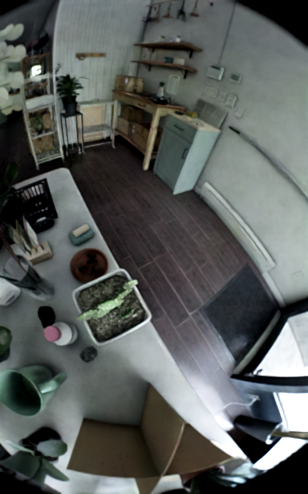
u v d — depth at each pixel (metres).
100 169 1.929
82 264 0.480
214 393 0.807
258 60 0.394
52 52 0.857
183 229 1.582
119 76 1.432
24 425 0.184
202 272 1.361
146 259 1.362
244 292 1.290
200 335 1.073
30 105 1.134
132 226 1.520
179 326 1.102
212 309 1.185
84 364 0.348
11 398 0.179
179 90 1.310
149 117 1.983
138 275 1.281
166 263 1.365
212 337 1.068
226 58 0.613
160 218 1.615
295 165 0.742
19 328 0.362
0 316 0.365
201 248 1.494
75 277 0.453
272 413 0.382
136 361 0.370
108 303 0.235
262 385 0.539
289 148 0.720
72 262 0.478
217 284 1.315
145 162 1.919
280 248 1.143
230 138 1.181
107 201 1.646
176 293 1.238
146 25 0.758
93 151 2.162
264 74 0.469
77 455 0.093
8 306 0.387
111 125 2.222
